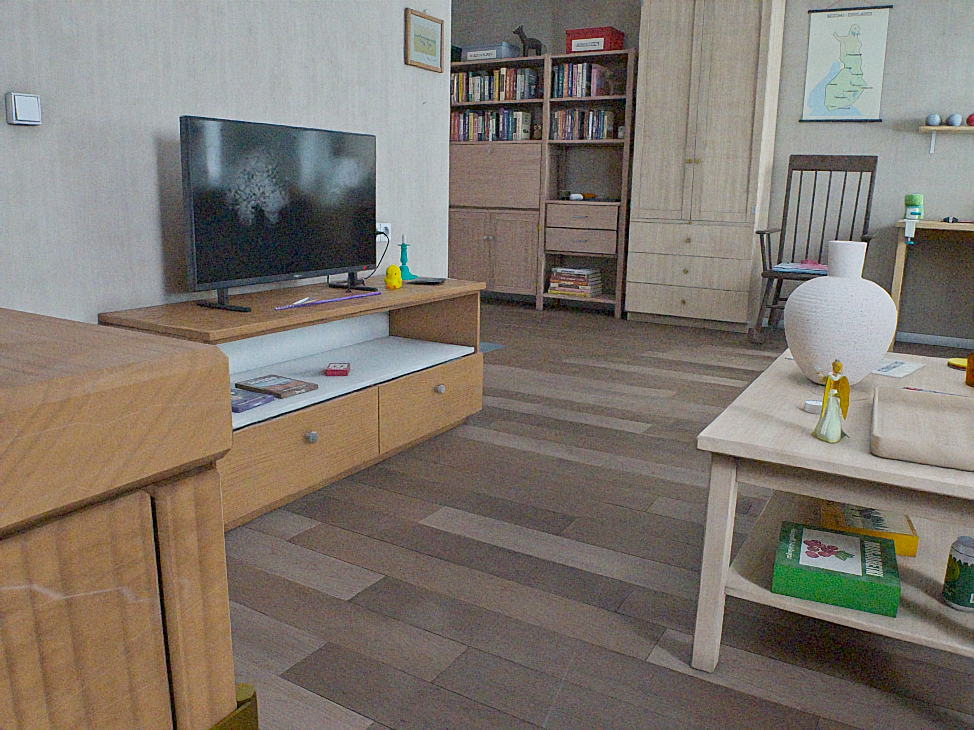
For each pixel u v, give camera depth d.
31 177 1.686
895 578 1.240
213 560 0.157
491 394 3.195
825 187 4.687
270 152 2.021
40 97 1.677
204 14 2.022
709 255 4.741
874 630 1.202
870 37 4.405
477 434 2.667
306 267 2.197
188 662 0.155
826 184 4.681
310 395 2.049
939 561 1.416
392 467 2.331
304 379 2.219
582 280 5.333
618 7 5.147
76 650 0.130
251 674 1.313
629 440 2.634
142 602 0.141
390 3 2.677
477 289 2.628
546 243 5.380
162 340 0.157
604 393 3.249
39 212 1.713
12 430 0.116
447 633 1.457
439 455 2.447
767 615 1.536
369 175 2.384
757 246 4.712
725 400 3.175
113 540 0.134
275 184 2.052
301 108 2.379
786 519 1.603
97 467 0.130
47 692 0.126
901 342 4.576
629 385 3.393
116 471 0.133
